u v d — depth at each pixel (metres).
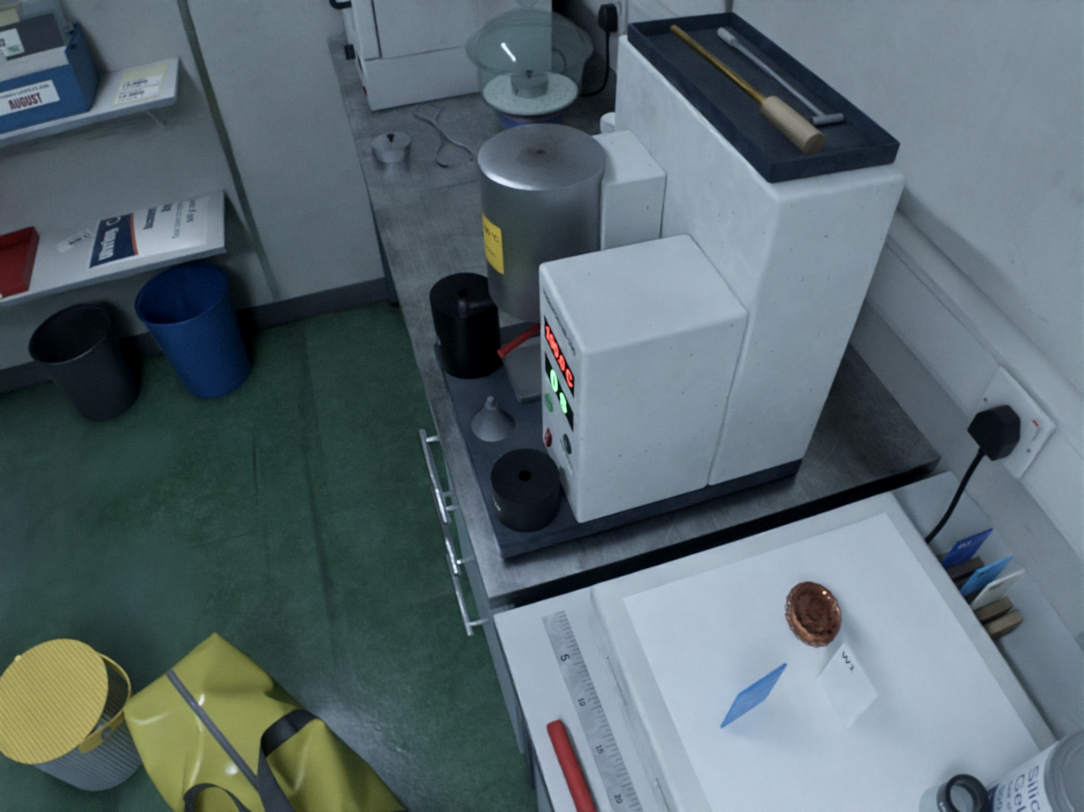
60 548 1.907
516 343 0.856
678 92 0.703
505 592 0.826
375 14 1.409
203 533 1.936
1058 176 0.657
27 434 2.174
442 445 0.965
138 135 1.878
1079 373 0.690
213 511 1.981
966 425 0.872
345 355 2.356
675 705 0.650
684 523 0.878
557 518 0.852
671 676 0.667
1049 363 0.718
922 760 0.605
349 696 1.647
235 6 1.728
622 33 1.419
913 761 0.605
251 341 2.411
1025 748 0.603
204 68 1.811
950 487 0.898
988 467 0.850
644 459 0.788
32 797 1.482
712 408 0.759
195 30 1.738
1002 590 0.745
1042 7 0.614
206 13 1.718
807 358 0.747
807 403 0.808
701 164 0.691
